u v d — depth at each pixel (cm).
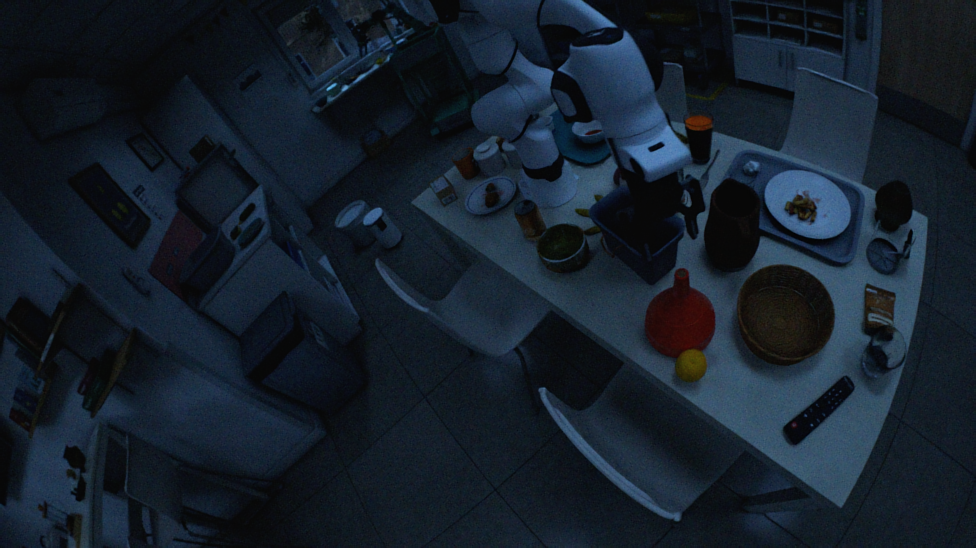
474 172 134.1
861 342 45.1
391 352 196.6
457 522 121.7
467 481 132.8
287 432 160.1
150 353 101.3
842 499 31.3
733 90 221.7
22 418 50.2
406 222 276.2
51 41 55.4
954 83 71.0
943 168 95.3
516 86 83.1
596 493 110.9
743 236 56.1
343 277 265.4
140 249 126.0
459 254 164.0
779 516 74.3
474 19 69.5
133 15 115.0
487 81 414.9
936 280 78.5
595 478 114.8
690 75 256.3
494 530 114.7
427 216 138.0
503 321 128.4
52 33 52.3
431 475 140.1
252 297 165.5
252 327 160.3
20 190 50.8
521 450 133.8
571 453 125.1
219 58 259.6
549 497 116.6
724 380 56.9
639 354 68.4
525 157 96.9
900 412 66.3
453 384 167.5
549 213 106.1
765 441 46.1
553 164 97.6
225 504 149.2
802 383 48.3
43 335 58.8
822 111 94.4
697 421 79.1
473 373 167.2
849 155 91.5
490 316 132.9
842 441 37.5
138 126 192.7
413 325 203.2
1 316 46.1
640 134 40.0
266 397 152.0
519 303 129.3
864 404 38.5
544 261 87.0
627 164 43.0
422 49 276.8
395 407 171.3
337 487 150.7
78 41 79.0
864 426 36.3
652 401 88.7
